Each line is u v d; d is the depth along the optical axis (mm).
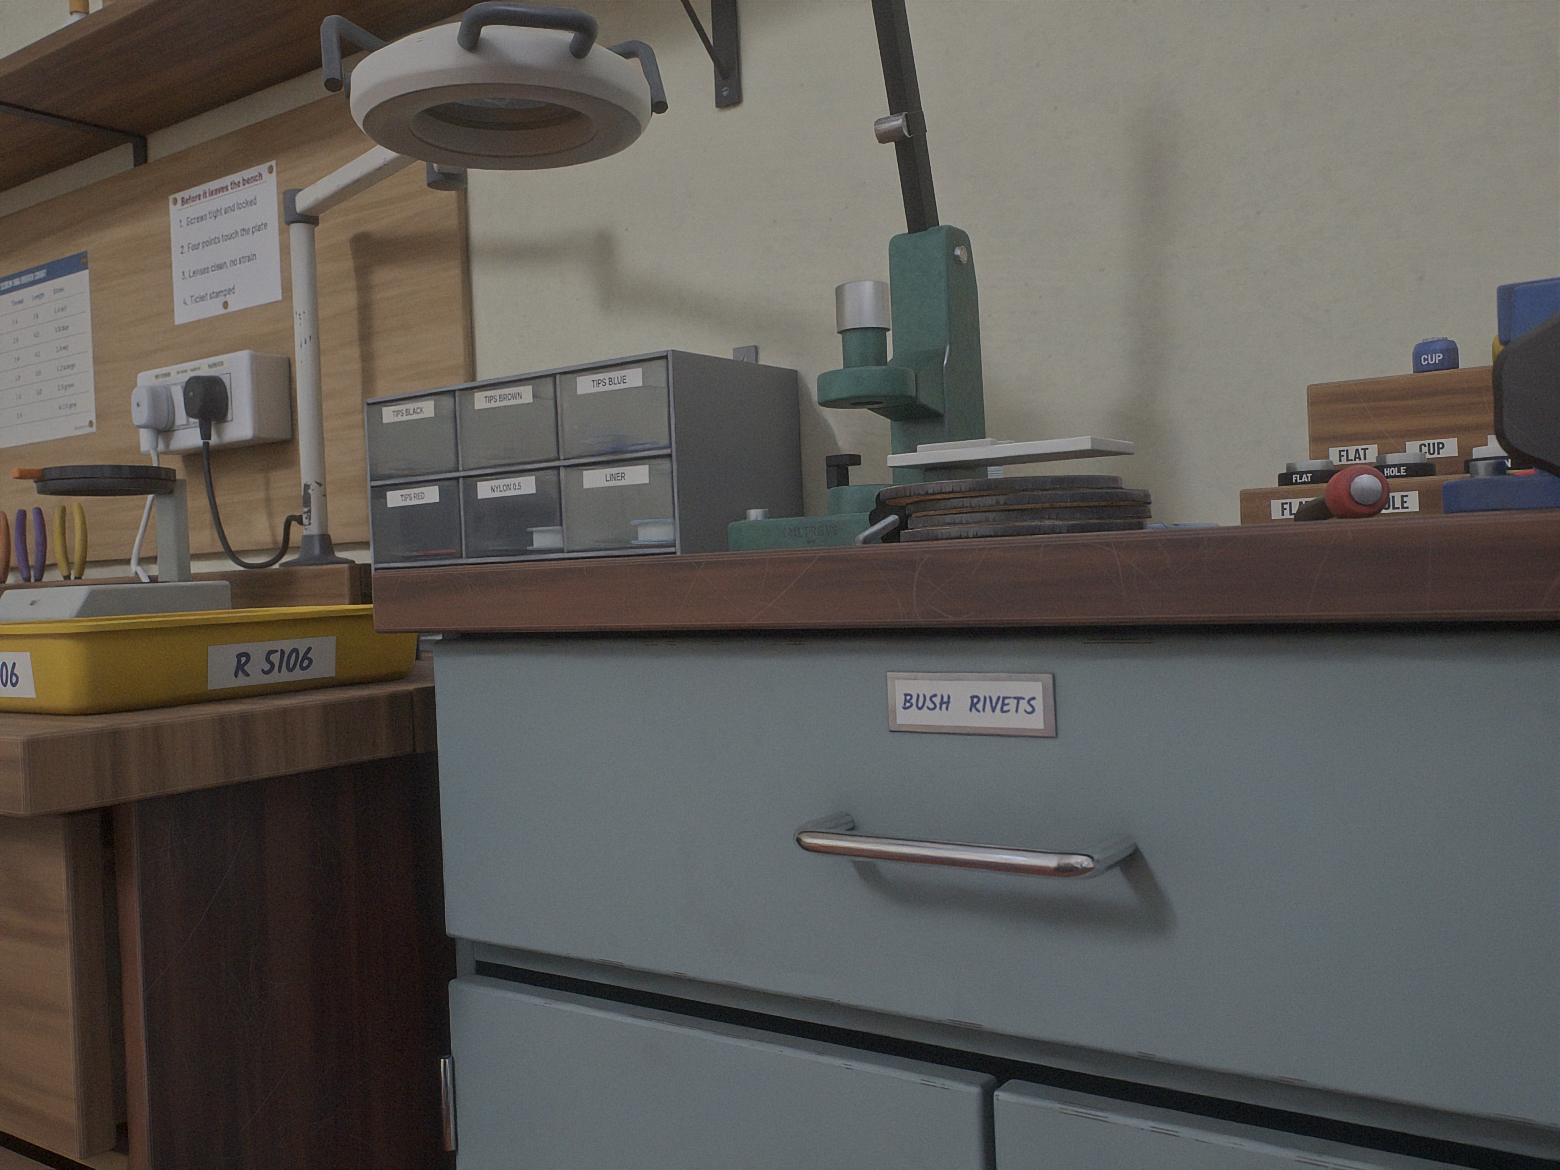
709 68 1087
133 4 1212
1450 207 787
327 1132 677
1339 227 821
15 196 1714
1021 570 458
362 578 1143
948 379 764
